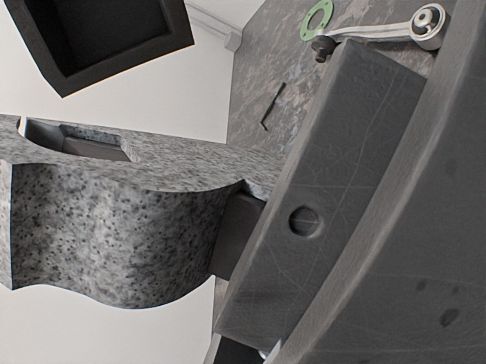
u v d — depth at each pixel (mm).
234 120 756
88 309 454
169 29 55
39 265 77
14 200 66
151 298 86
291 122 542
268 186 105
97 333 445
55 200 74
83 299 456
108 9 54
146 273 82
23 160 67
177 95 738
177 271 89
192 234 88
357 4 474
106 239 77
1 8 567
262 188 102
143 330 485
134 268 80
